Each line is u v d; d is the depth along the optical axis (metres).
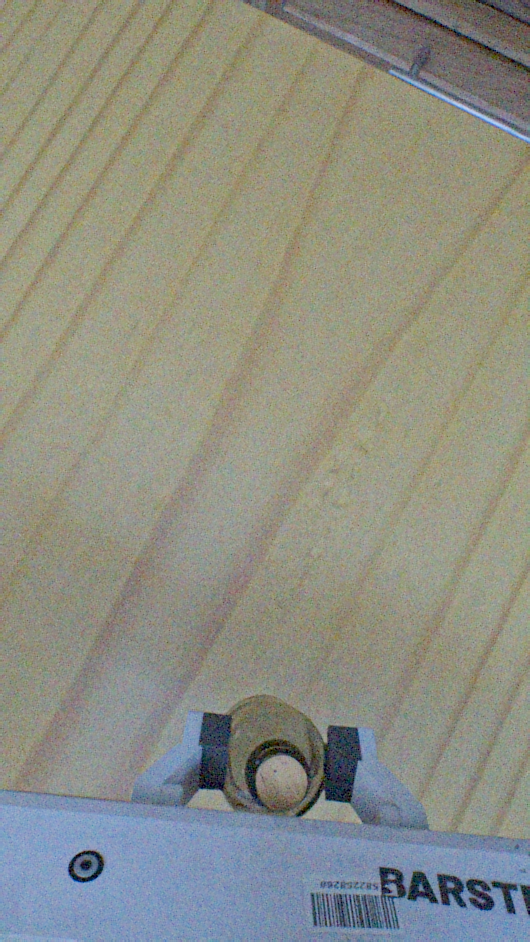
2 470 0.512
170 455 0.518
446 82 0.688
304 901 0.157
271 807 0.201
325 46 0.579
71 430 0.519
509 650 0.501
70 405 0.522
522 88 0.650
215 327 0.535
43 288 0.537
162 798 0.189
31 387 0.523
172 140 0.561
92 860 0.161
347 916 0.154
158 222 0.548
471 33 0.615
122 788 0.478
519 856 0.174
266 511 0.513
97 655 0.492
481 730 0.491
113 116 0.563
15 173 0.552
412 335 0.539
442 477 0.521
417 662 0.498
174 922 0.150
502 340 0.540
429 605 0.505
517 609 0.506
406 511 0.516
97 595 0.499
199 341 0.533
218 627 0.498
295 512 0.513
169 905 0.153
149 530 0.508
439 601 0.505
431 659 0.498
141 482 0.514
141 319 0.535
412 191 0.559
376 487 0.518
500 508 0.518
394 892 0.161
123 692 0.488
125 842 0.166
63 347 0.529
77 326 0.532
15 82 0.565
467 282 0.547
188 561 0.505
